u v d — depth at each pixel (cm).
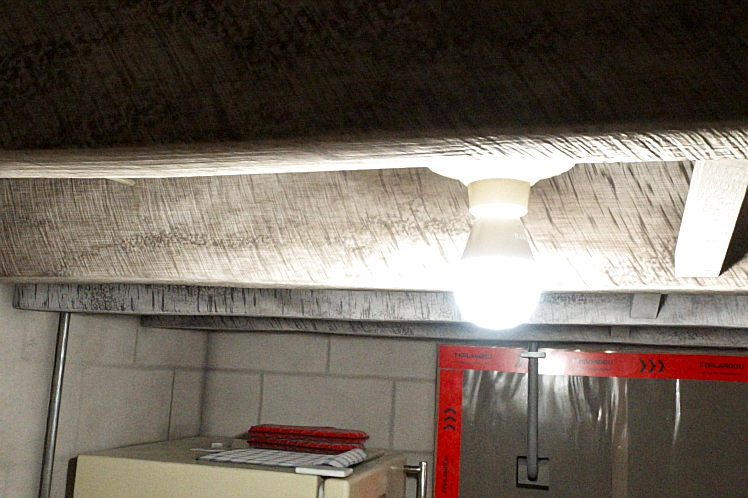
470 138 29.1
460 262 51.5
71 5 34.4
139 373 184.7
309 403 209.2
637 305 108.0
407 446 199.9
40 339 149.4
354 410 205.4
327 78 30.2
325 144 30.5
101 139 32.7
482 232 51.0
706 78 26.3
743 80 26.0
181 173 35.9
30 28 34.8
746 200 67.4
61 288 139.3
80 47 33.9
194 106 31.7
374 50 29.8
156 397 192.5
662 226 69.1
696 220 61.0
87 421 164.4
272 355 214.7
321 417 207.6
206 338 219.6
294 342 213.6
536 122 27.7
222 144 31.4
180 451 165.2
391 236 76.0
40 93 34.0
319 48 30.5
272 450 169.3
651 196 69.8
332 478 137.7
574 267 70.6
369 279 75.8
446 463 186.6
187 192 83.1
